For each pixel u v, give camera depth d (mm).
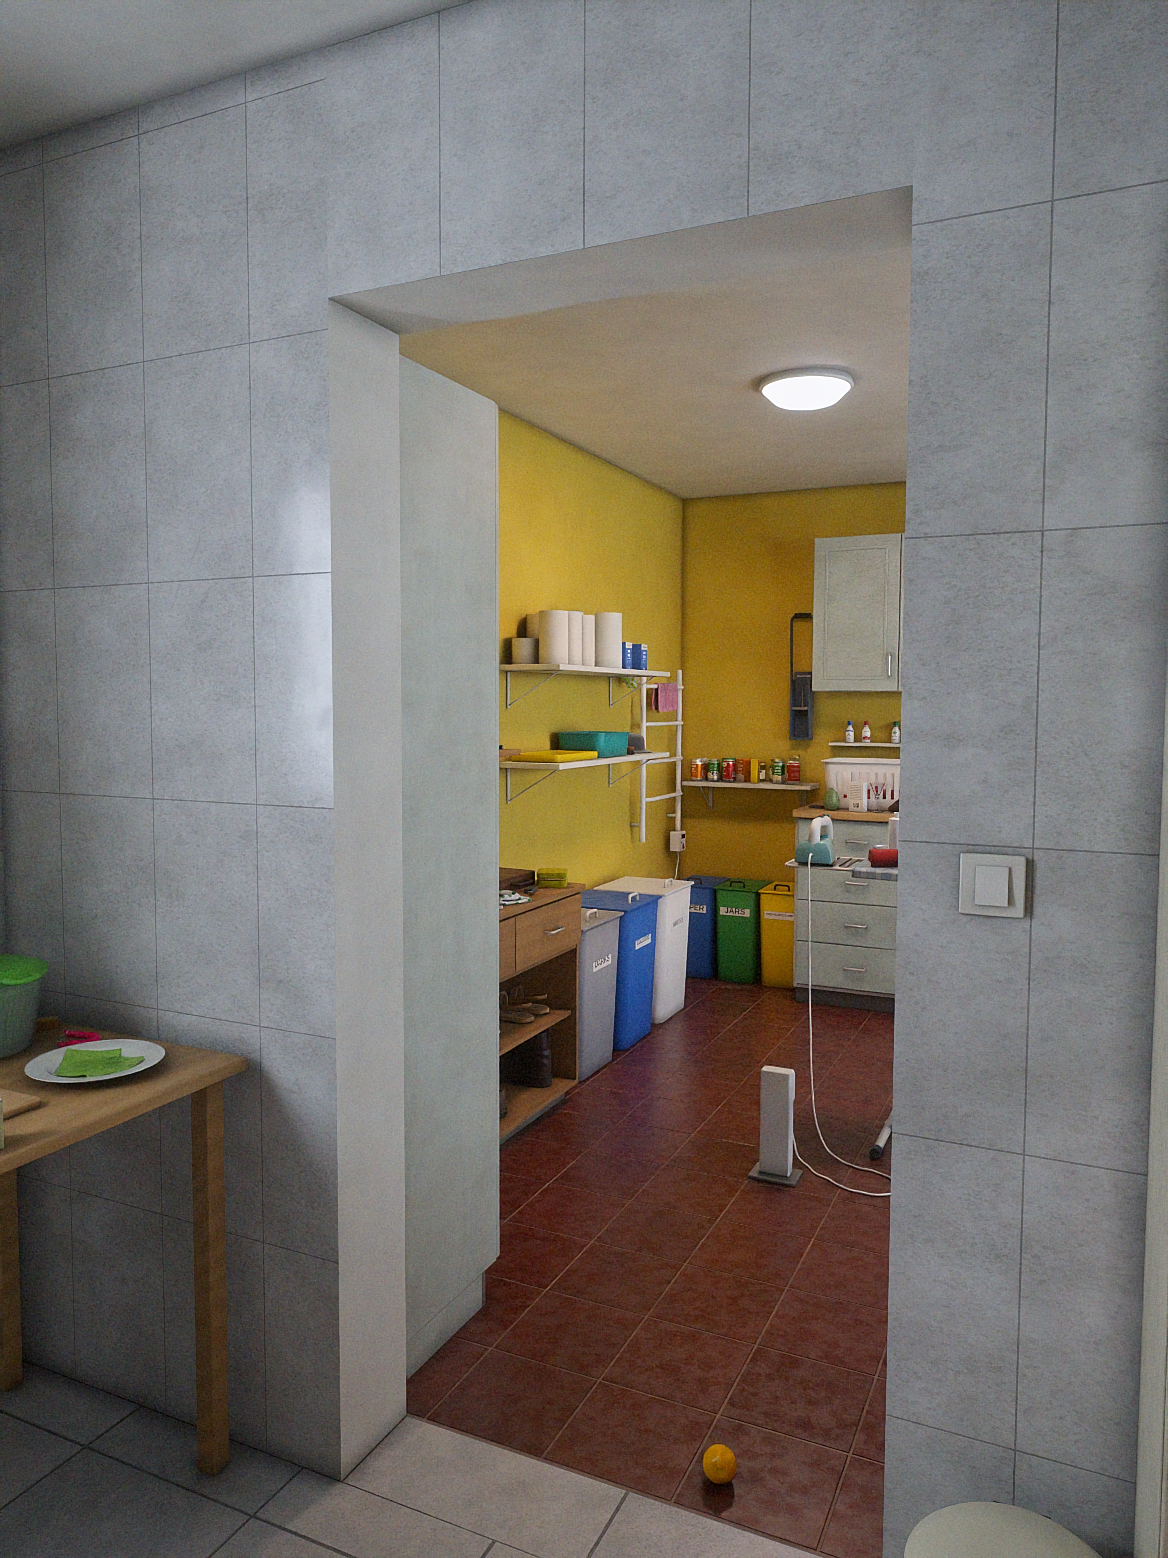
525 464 4142
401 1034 2051
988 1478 1446
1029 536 1361
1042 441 1348
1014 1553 1269
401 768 2024
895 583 4950
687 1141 3424
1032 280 1343
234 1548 1771
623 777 5089
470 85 1660
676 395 3768
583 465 4600
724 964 5379
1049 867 1372
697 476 5117
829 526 5379
